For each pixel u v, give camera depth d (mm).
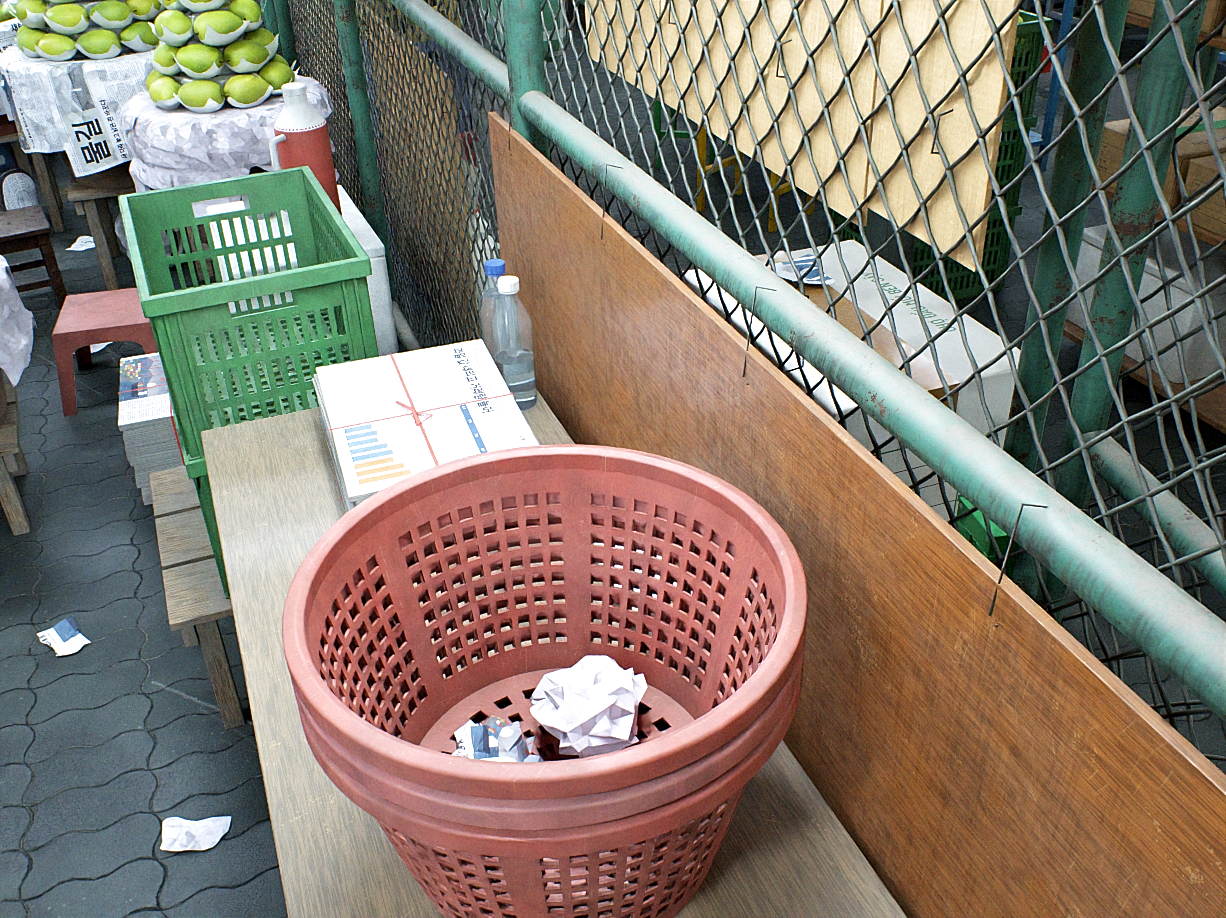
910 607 1003
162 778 2230
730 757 907
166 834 2113
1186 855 746
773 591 1069
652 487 1201
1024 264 865
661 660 1277
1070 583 819
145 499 3006
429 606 1214
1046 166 4945
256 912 1972
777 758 1276
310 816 1229
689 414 1391
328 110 3415
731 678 1156
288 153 2741
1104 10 966
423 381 1773
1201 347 3081
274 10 5199
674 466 1179
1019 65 3524
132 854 2082
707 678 1202
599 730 1149
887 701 1082
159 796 2193
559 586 1268
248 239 2387
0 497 2853
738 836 1189
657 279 1390
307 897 1144
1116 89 5845
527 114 1789
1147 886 789
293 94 2697
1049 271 1096
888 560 1021
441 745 1208
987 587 888
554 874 949
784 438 1162
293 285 1927
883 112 1001
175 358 1915
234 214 2351
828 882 1140
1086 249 3323
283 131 2715
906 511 974
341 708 905
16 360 2736
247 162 3250
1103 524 2812
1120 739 781
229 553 1623
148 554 2834
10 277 2770
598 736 1155
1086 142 776
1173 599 755
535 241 1853
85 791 2209
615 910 1013
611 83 1565
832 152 1093
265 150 3237
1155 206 962
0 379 2846
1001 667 894
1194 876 743
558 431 1869
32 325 2932
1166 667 748
